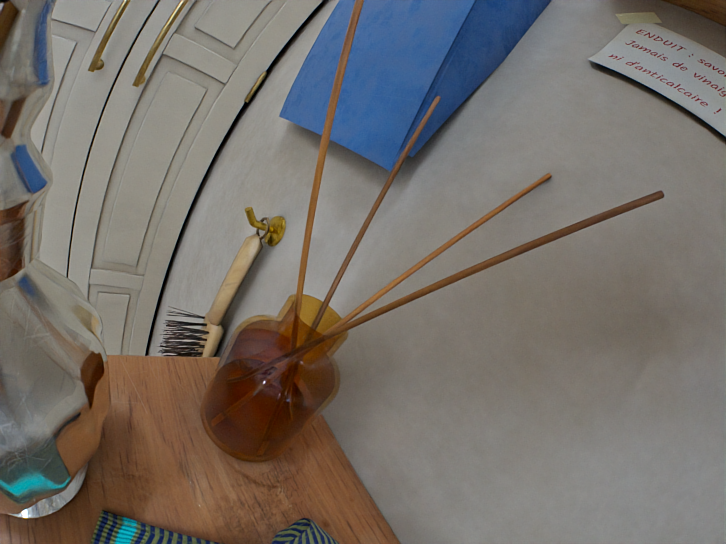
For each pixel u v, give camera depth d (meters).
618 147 0.087
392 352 0.178
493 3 0.080
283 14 0.247
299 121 0.220
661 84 0.058
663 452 0.080
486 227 0.139
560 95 0.100
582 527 0.101
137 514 0.090
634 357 0.093
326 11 0.253
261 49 0.286
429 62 0.114
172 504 0.104
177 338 0.281
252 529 0.120
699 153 0.057
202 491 0.118
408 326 0.171
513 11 0.086
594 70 0.082
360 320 0.113
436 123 0.141
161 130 0.318
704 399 0.069
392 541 0.164
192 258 0.441
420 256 0.166
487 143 0.134
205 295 0.382
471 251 0.145
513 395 0.131
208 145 0.384
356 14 0.053
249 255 0.261
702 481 0.065
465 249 0.147
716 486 0.059
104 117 0.242
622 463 0.093
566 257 0.113
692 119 0.054
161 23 0.177
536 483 0.119
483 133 0.135
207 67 0.272
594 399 0.105
